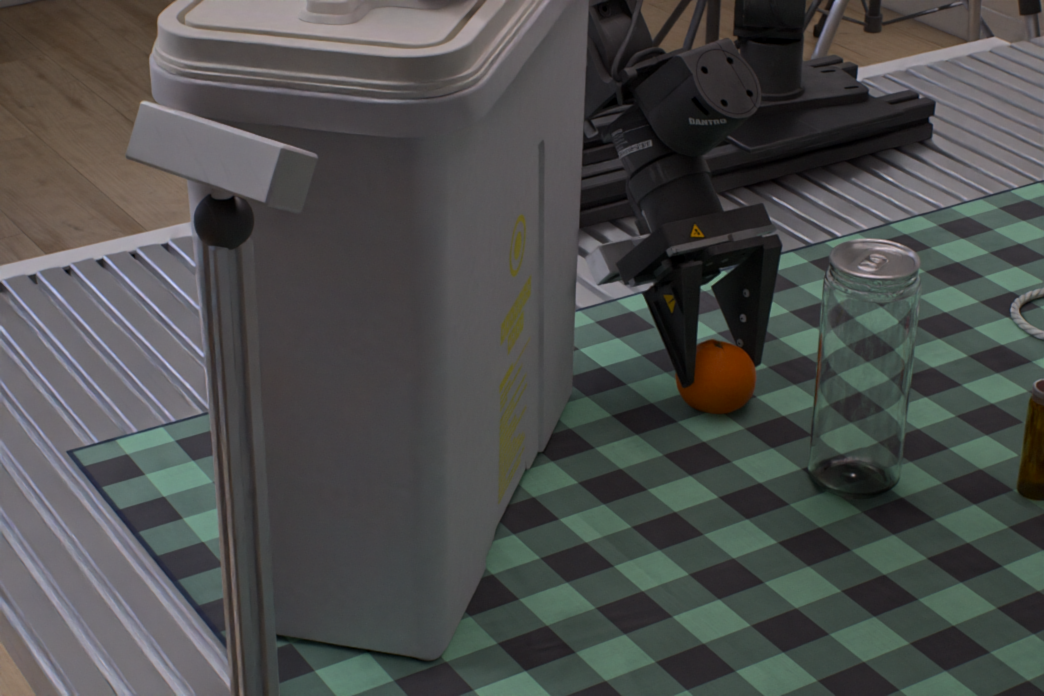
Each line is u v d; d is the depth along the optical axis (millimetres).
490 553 1393
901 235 1851
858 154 2009
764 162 1957
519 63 1185
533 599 1346
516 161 1292
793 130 1950
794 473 1488
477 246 1224
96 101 4276
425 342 1174
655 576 1370
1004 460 1506
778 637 1311
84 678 1268
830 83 2034
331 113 1098
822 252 1818
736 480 1479
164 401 1574
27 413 1556
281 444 1231
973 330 1689
